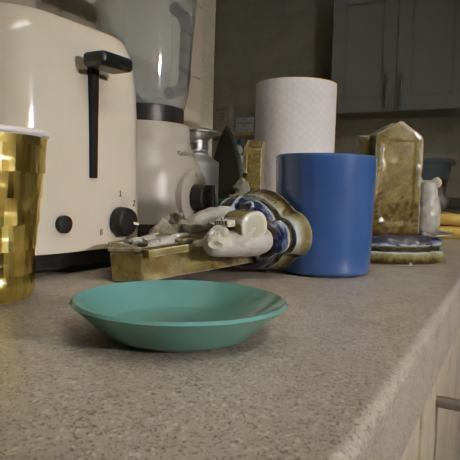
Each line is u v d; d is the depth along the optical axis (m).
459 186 2.994
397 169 0.514
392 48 2.837
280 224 0.400
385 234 0.517
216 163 0.854
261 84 0.821
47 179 0.384
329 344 0.239
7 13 0.370
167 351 0.217
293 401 0.173
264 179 0.773
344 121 3.275
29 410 0.160
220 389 0.181
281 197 0.425
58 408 0.162
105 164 0.431
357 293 0.363
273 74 3.472
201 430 0.150
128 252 0.373
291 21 3.399
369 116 3.075
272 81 0.802
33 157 0.302
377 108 2.888
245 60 3.558
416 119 3.083
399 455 0.208
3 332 0.243
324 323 0.277
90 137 0.414
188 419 0.157
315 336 0.251
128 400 0.170
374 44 2.886
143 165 0.660
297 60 3.393
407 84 2.811
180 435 0.147
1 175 0.287
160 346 0.212
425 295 0.363
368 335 0.256
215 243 0.372
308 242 0.405
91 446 0.139
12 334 0.241
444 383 0.559
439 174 2.701
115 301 0.266
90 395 0.173
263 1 3.479
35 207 0.311
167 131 0.683
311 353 0.225
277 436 0.148
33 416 0.156
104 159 0.430
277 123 0.800
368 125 3.209
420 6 2.771
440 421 0.545
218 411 0.163
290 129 0.793
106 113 0.430
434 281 0.423
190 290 0.288
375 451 0.167
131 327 0.203
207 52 1.238
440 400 0.466
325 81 0.798
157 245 0.376
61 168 0.393
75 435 0.145
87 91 0.413
